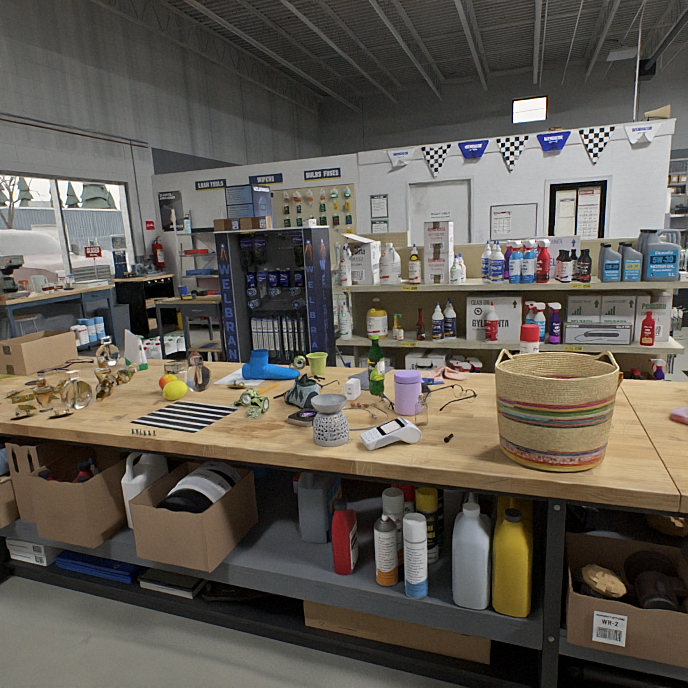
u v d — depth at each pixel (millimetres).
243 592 1916
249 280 4209
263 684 1647
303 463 1461
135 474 1857
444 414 1702
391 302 4112
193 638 1852
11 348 2487
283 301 4248
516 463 1330
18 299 5459
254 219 3865
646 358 3584
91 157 7060
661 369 3482
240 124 10662
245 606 1885
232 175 7695
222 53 9975
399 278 3710
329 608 1728
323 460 1436
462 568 1381
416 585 1443
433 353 3799
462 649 1598
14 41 5968
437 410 1742
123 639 1864
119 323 7097
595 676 1485
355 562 1603
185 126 8965
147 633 1887
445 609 1426
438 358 3669
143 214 8043
